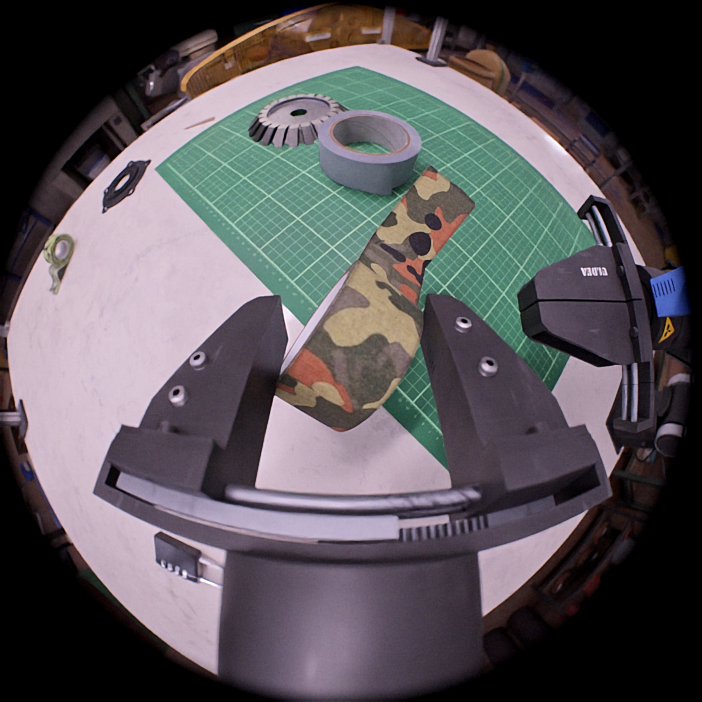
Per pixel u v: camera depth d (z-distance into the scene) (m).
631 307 0.075
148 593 0.182
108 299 0.228
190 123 0.264
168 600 0.183
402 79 0.286
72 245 0.227
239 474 0.063
